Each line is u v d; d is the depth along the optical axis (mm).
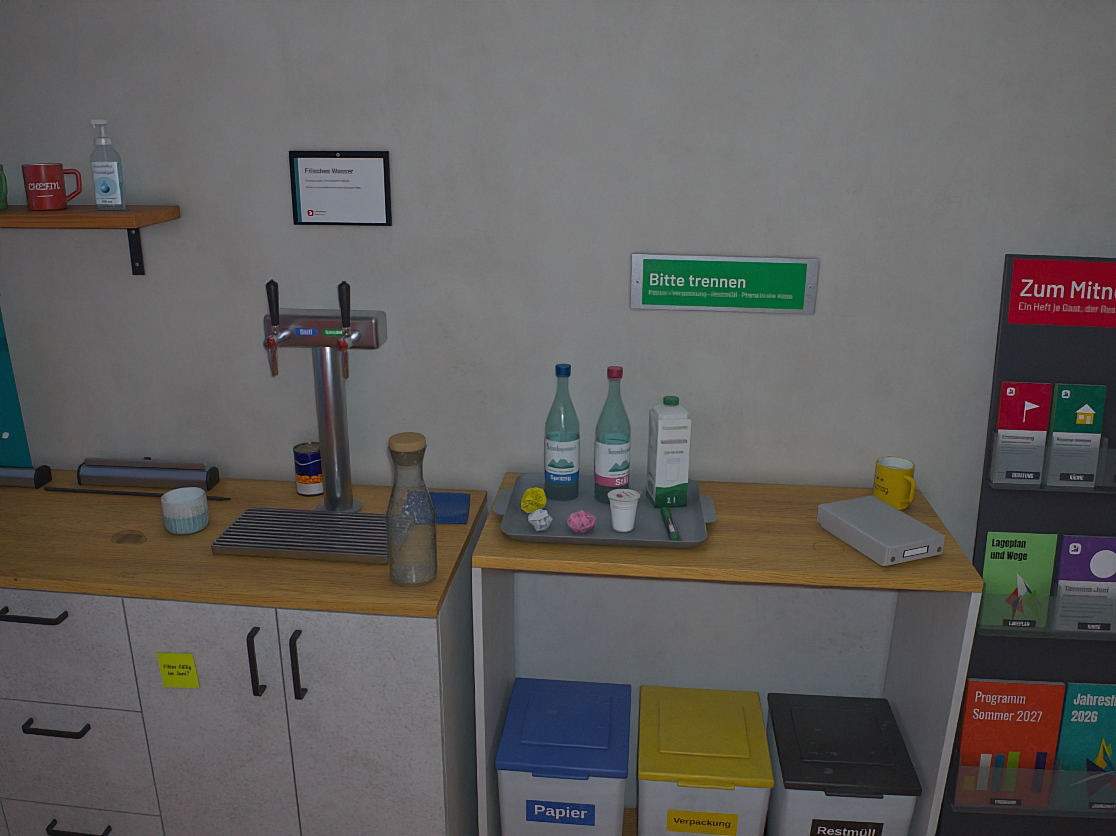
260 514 2012
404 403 2153
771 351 2031
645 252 1990
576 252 2004
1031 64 1796
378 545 1864
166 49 1950
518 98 1915
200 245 2080
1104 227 1879
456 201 1994
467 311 2069
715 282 1990
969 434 2045
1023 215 1888
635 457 2139
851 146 1880
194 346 2159
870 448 2078
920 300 1964
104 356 2190
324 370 1950
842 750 1971
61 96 2003
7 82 2004
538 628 2295
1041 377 1868
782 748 1989
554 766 1932
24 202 2088
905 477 1949
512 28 1872
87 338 2179
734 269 1977
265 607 1719
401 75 1922
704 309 2011
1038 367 1865
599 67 1880
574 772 1930
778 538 1848
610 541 1792
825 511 1876
